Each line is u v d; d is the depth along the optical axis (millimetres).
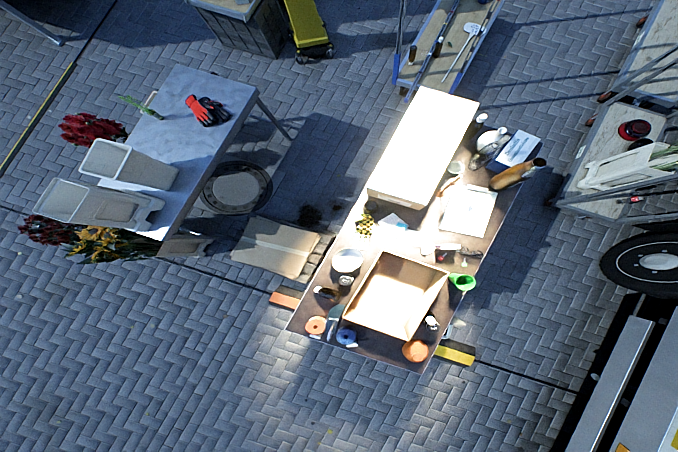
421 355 691
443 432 1472
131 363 1500
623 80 1374
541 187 1571
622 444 969
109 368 1498
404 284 754
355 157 1588
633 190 1361
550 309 1518
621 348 1158
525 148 716
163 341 1508
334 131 1601
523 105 1612
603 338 1503
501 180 697
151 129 1065
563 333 1506
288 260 1376
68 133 1015
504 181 689
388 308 749
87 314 1526
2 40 1653
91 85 1630
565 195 1361
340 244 768
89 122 1019
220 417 1477
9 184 1586
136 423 1475
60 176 1585
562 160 1585
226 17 1389
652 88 1404
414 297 752
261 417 1476
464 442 1465
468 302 1522
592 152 1378
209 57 1640
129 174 858
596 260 1538
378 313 748
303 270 1394
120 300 1528
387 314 748
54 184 794
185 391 1488
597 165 1296
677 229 1284
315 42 1501
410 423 1471
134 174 874
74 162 1591
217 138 1062
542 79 1623
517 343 1503
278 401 1487
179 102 1074
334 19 1657
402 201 694
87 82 1631
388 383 1488
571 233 1552
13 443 1471
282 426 1471
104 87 1631
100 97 1627
